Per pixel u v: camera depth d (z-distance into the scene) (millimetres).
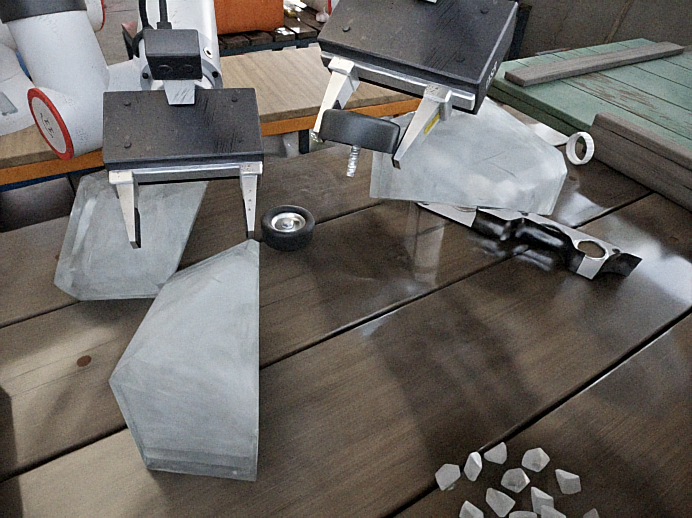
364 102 858
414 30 354
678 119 937
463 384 424
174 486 345
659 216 642
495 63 353
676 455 378
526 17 2472
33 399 392
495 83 1055
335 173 686
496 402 411
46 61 449
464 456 373
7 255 525
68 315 463
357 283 516
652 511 344
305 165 700
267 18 1813
